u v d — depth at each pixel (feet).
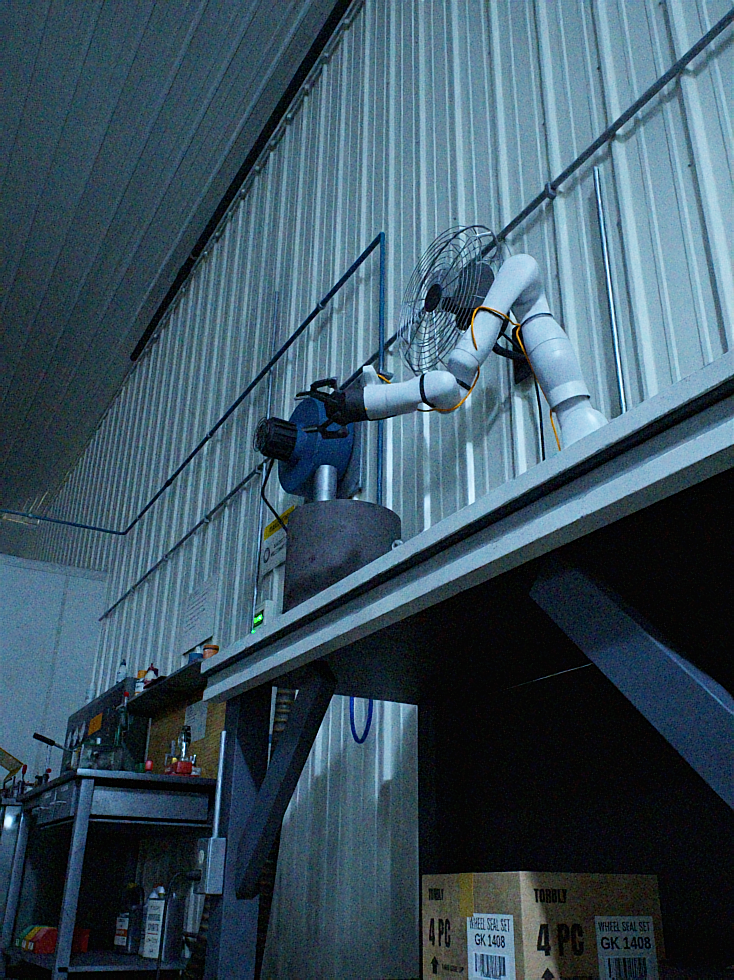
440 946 5.212
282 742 6.518
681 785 5.938
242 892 6.662
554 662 6.966
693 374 3.340
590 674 6.919
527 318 6.320
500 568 4.363
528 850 7.100
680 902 5.745
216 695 7.258
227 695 7.250
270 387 15.216
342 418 6.433
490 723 7.884
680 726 3.388
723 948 5.405
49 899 15.578
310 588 7.358
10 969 15.007
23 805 15.216
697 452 3.282
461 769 8.111
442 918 5.246
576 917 4.617
